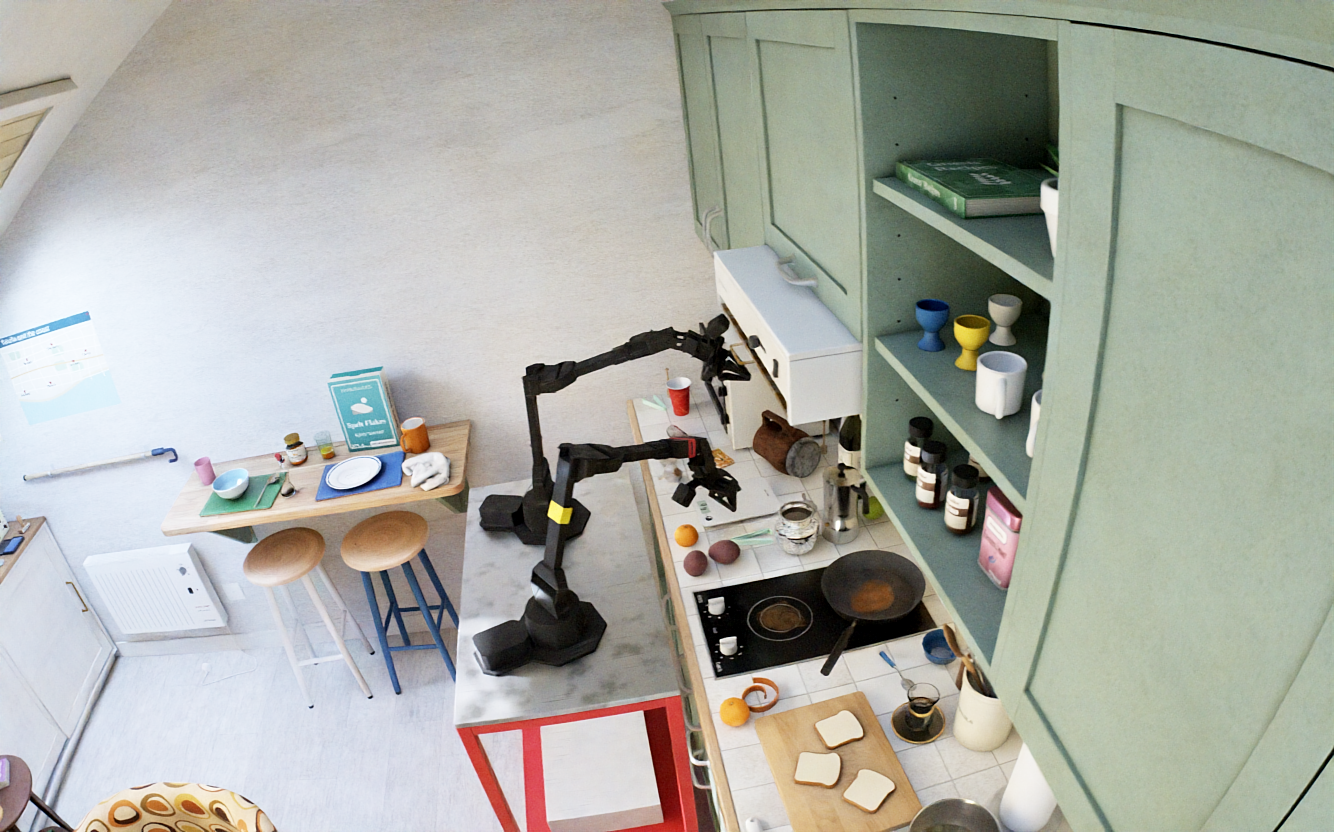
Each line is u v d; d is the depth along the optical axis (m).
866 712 1.438
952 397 0.928
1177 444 0.472
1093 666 0.609
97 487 2.642
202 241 2.287
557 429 2.778
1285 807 0.335
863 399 1.165
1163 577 0.500
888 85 0.935
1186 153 0.404
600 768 2.083
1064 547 0.644
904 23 0.758
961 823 1.180
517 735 2.606
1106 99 0.464
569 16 2.136
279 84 2.099
